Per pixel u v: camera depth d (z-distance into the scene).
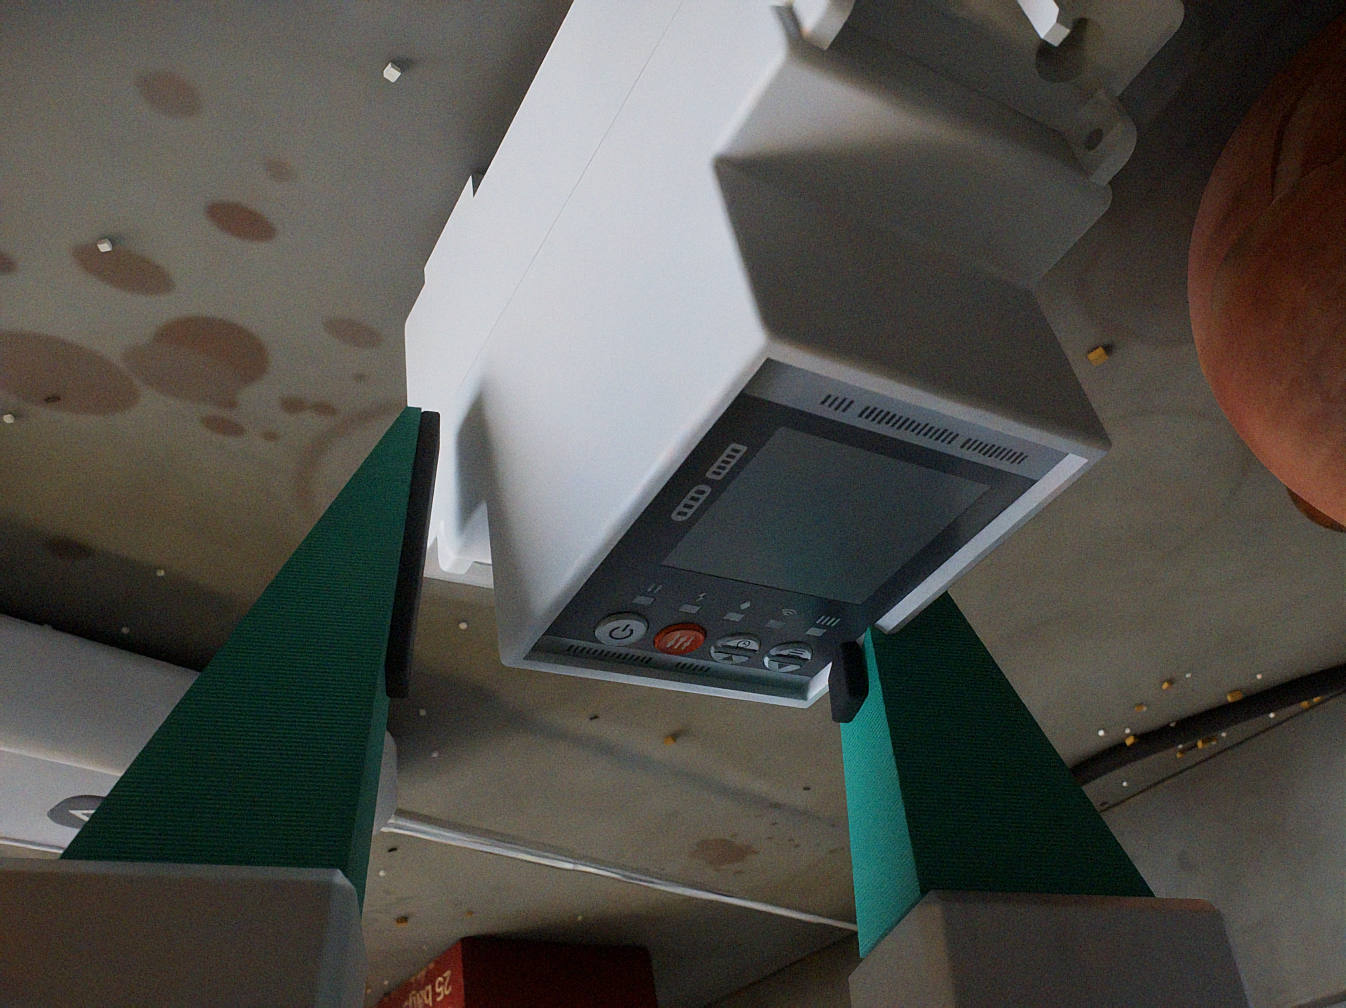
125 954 0.081
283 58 0.132
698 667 0.116
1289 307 0.125
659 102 0.101
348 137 0.141
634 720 0.271
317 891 0.086
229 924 0.083
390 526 0.114
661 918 0.383
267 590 0.106
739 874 0.363
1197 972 0.093
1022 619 0.263
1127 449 0.218
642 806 0.310
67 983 0.079
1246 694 0.318
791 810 0.329
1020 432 0.092
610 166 0.108
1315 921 0.314
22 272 0.148
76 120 0.133
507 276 0.127
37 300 0.152
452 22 0.132
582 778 0.291
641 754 0.286
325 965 0.083
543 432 0.109
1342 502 0.134
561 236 0.115
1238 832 0.336
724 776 0.304
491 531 0.116
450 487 0.129
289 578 0.108
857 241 0.095
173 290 0.154
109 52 0.128
